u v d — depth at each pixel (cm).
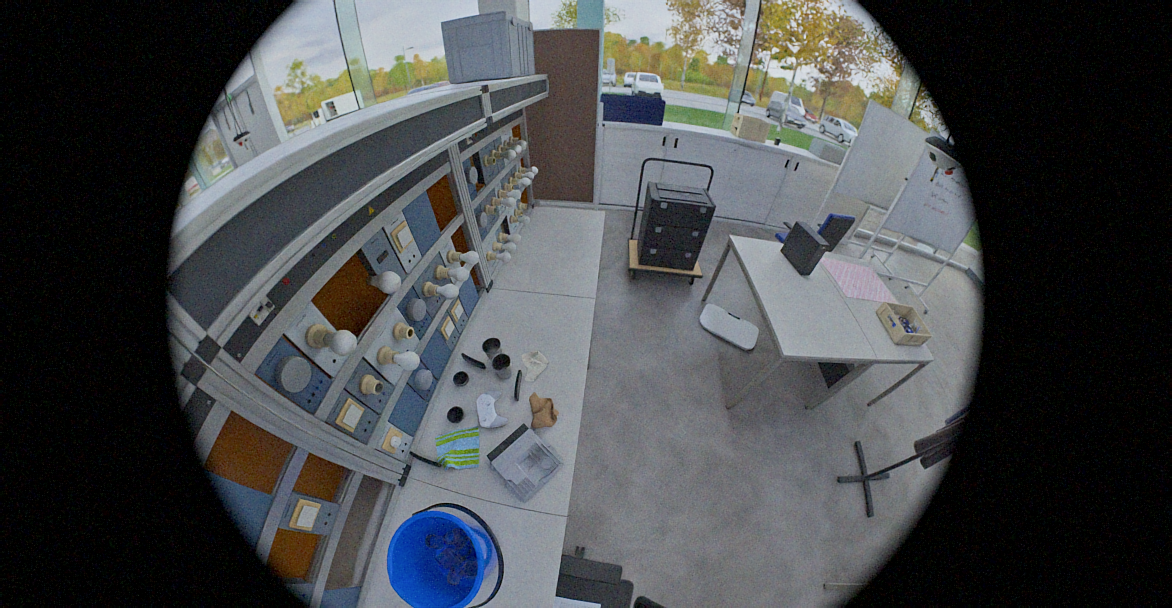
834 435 151.6
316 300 69.6
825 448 146.2
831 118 1448.7
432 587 50.9
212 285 18.8
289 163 26.7
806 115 2081.3
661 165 325.4
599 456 156.9
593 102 191.2
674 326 230.0
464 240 128.0
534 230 198.8
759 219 352.8
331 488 69.9
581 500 138.5
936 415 139.1
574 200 258.3
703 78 4223.1
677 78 4433.1
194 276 16.1
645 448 159.7
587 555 117.1
